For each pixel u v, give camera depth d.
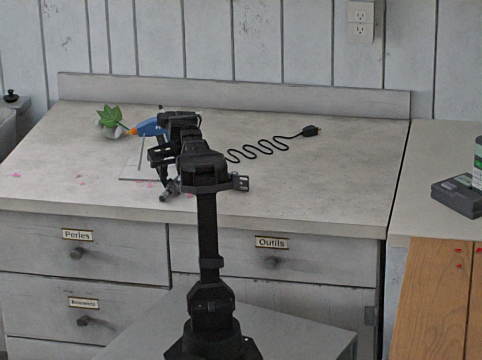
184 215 2.964
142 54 3.532
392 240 2.840
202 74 3.520
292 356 2.731
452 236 2.813
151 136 3.126
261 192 3.039
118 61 3.557
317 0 3.360
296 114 3.478
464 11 3.288
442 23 3.314
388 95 3.406
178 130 2.795
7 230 3.123
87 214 3.019
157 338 2.809
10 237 3.130
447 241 2.792
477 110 3.396
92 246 3.090
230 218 2.942
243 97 3.497
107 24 3.523
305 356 2.730
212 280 2.639
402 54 3.374
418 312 2.523
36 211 3.046
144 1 3.464
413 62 3.377
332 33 3.399
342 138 3.322
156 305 2.939
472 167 3.140
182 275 3.071
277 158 3.216
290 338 2.797
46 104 3.662
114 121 3.333
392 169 3.140
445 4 3.291
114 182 3.109
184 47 3.510
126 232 3.052
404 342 2.425
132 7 3.480
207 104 3.529
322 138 3.325
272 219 2.920
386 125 3.395
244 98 3.498
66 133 3.396
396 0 3.314
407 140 3.383
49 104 3.674
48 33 3.565
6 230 3.124
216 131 3.383
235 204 2.984
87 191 3.066
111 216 3.007
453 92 3.389
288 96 3.468
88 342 3.216
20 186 3.100
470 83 3.368
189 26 3.468
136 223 3.036
